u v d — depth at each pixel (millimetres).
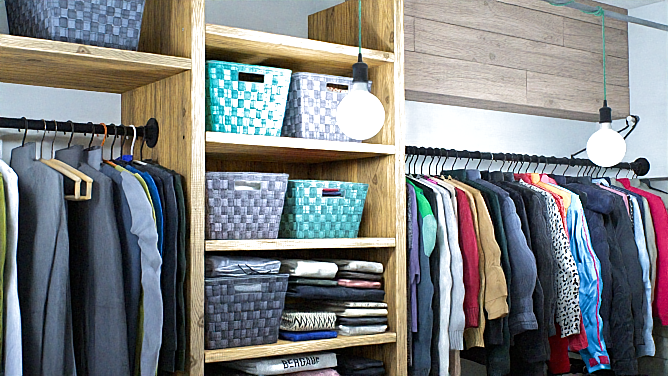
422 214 2592
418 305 2592
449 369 2691
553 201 2982
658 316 3369
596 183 3388
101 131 2202
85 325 2022
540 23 3396
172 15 2215
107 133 2215
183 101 2147
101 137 2460
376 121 2069
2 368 1862
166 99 2232
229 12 2740
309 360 2307
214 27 2160
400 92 2536
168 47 2231
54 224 1897
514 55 3292
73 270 2044
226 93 2189
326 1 2901
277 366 2243
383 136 2565
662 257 3359
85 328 2021
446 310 2612
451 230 2653
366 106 2055
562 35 3478
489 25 3213
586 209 3167
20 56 1950
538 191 3032
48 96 2372
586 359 3015
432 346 2608
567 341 3003
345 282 2439
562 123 3752
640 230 3274
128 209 2022
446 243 2625
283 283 2259
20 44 1862
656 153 3633
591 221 3132
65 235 1900
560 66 3461
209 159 2658
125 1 2062
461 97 3125
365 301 2475
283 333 2330
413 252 2562
